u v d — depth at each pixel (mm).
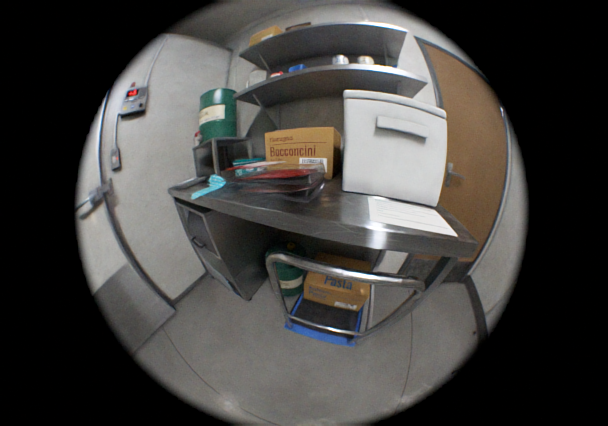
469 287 372
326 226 210
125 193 271
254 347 477
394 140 233
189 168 742
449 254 127
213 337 461
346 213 223
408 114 186
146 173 410
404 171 251
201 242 629
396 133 223
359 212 226
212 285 888
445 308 416
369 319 514
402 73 195
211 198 321
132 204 334
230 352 397
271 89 475
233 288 709
